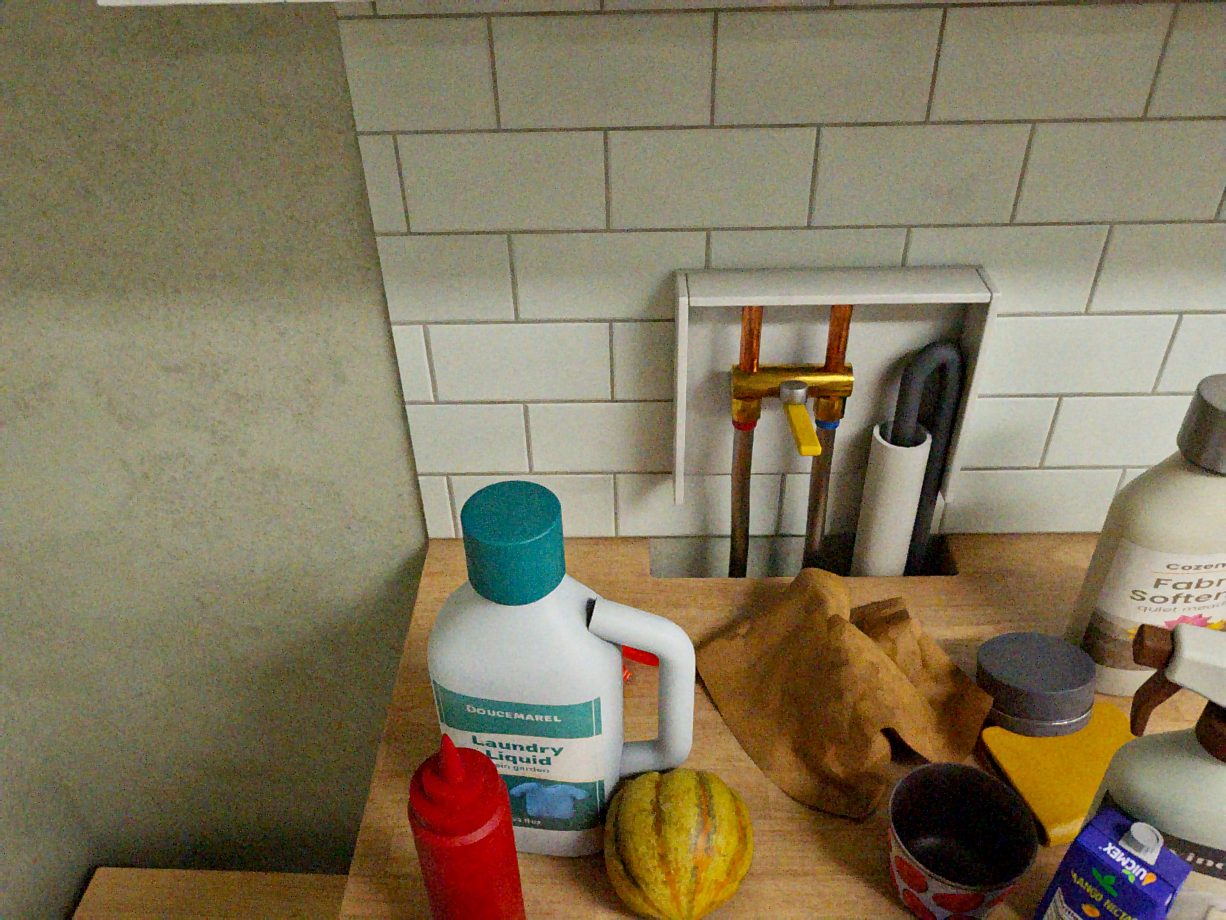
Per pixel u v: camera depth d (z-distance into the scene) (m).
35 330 0.824
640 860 0.599
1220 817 0.500
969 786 0.651
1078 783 0.695
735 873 0.607
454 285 0.786
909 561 0.910
